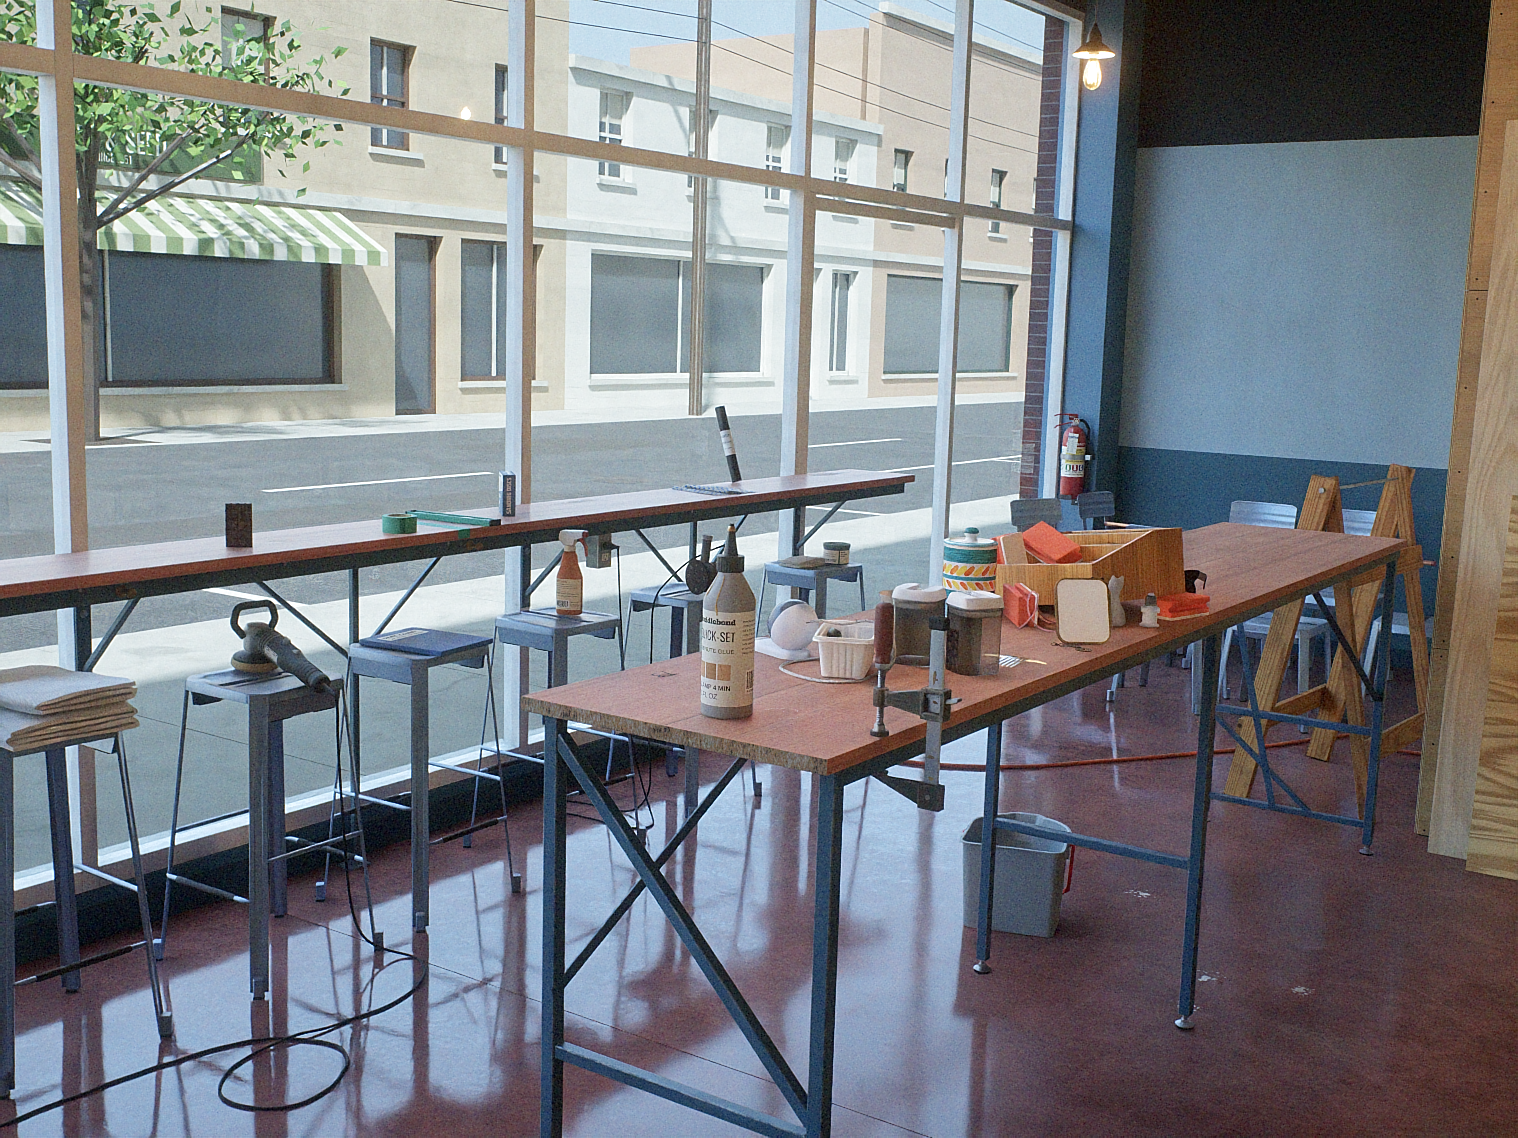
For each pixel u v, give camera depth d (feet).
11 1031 11.540
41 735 11.458
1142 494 30.587
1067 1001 13.726
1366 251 27.835
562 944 9.393
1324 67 27.909
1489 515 17.538
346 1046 12.477
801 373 22.859
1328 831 18.701
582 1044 12.635
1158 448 30.314
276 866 14.954
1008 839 16.099
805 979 14.020
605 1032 12.860
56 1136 11.000
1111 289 29.675
